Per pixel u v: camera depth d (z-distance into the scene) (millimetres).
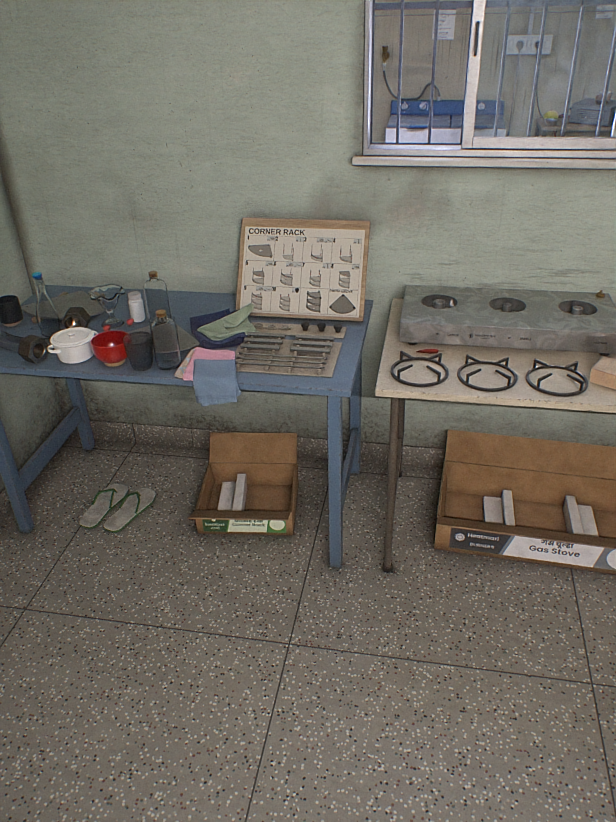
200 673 2114
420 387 2011
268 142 2353
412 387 2013
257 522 2585
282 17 2146
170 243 2614
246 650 2180
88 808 1783
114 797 1805
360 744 1907
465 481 2750
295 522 2671
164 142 2417
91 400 3080
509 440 2680
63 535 2648
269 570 2464
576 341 2097
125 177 2509
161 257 2651
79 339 2203
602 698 2003
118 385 3009
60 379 3049
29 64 2359
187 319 2468
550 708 1982
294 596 2359
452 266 2466
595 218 2294
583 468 2616
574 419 2699
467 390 1990
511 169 2260
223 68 2256
